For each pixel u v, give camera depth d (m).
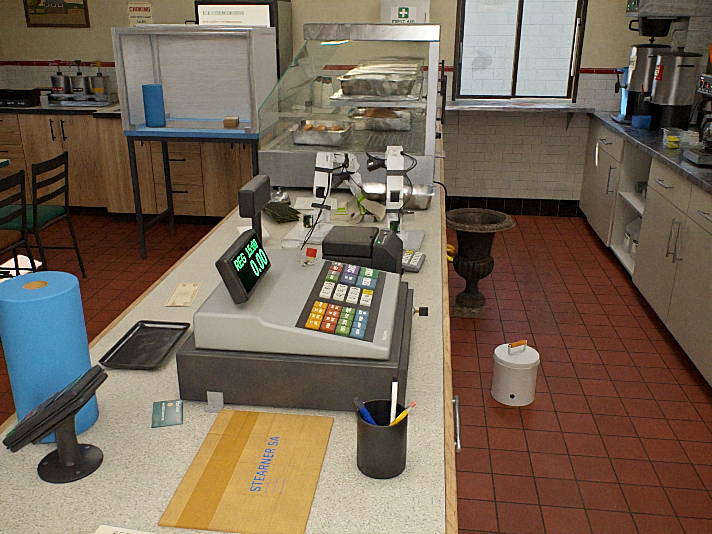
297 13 5.333
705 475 2.446
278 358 1.185
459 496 2.331
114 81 5.704
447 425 1.175
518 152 5.517
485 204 5.699
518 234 5.186
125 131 4.277
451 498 0.996
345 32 2.494
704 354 2.920
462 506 2.283
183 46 4.638
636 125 4.432
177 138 4.265
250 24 4.744
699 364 2.968
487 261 3.629
